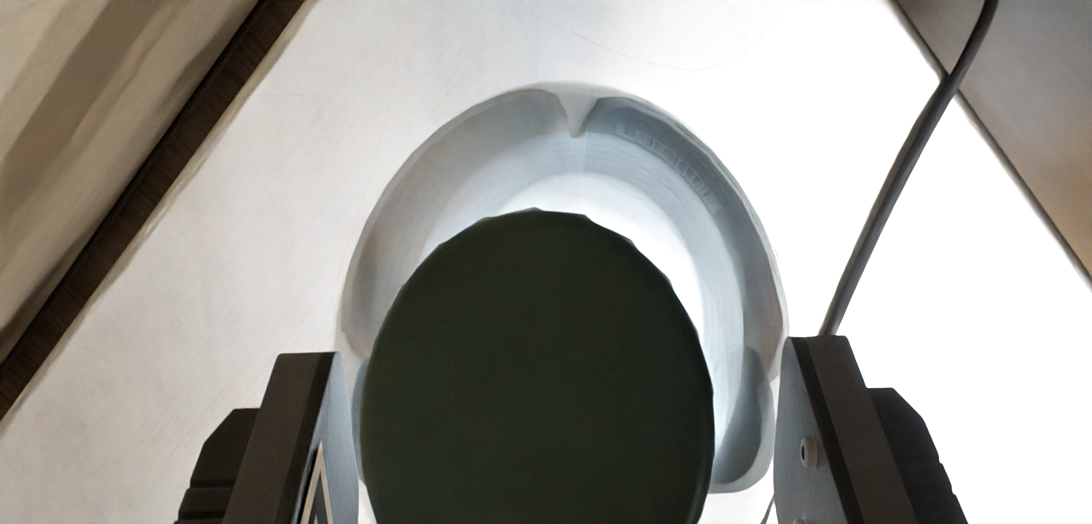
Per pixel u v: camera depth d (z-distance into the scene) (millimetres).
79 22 373
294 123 328
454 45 319
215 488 108
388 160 332
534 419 81
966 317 351
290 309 350
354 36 318
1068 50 322
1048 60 367
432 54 320
